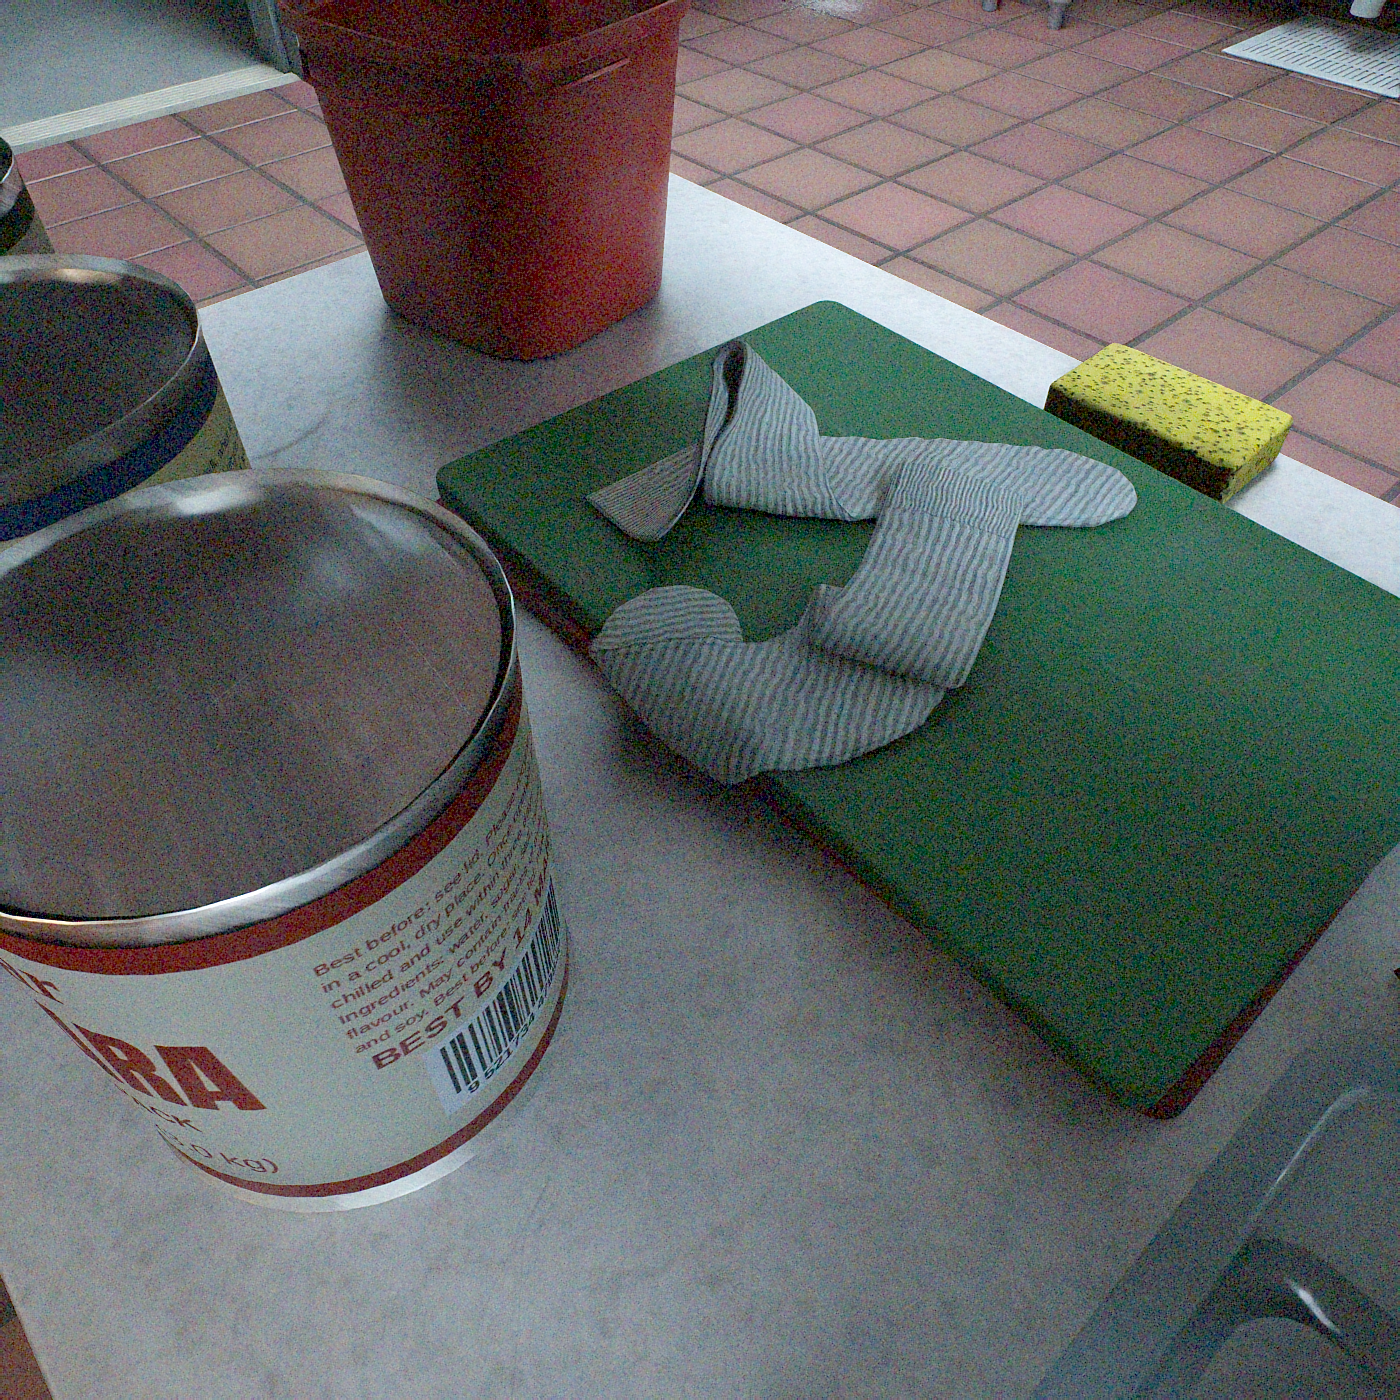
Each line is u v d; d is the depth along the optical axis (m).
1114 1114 0.373
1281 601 0.510
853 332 0.679
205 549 0.308
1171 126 1.634
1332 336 1.212
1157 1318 0.242
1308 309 1.253
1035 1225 0.349
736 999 0.403
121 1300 0.335
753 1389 0.319
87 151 1.585
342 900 0.244
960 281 1.307
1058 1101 0.376
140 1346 0.327
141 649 0.281
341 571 0.301
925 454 0.581
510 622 0.286
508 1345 0.327
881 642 0.465
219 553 0.306
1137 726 0.458
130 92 1.745
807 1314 0.332
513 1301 0.335
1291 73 1.780
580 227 0.656
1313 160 1.541
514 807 0.293
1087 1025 0.367
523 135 0.592
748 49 1.872
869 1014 0.398
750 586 0.519
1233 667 0.481
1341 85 1.741
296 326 0.739
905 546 0.531
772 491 0.547
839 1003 0.401
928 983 0.407
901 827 0.423
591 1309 0.333
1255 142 1.586
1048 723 0.459
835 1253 0.344
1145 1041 0.363
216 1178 0.352
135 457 0.356
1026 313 1.250
